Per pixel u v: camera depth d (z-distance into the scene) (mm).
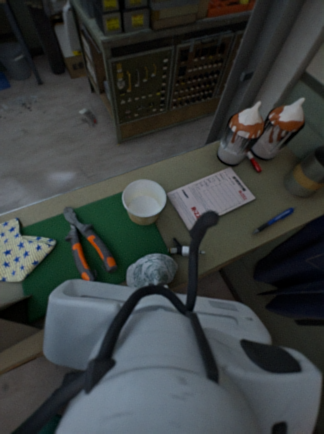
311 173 428
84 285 205
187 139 1817
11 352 338
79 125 1856
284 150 554
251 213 465
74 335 151
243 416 69
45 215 449
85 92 2063
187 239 434
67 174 1615
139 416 61
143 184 435
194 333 103
